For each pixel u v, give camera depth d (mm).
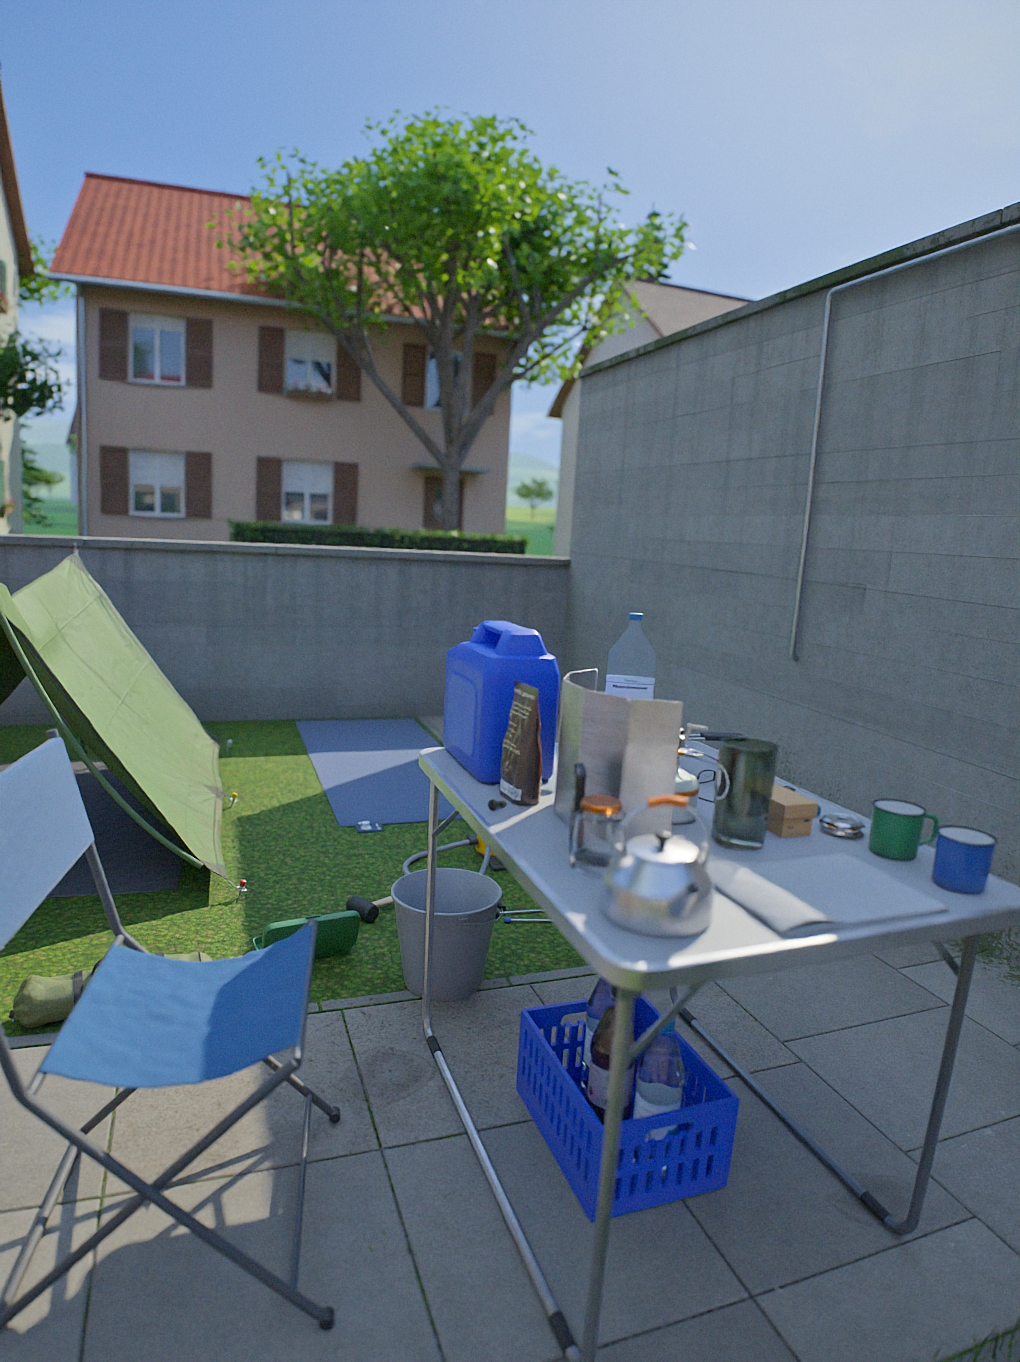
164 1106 1619
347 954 2275
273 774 3887
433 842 1839
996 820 2455
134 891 2561
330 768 4009
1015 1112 1723
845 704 3068
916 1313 1230
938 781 2664
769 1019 2062
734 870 1194
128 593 4567
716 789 1336
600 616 5012
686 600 4103
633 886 1019
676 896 981
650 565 4435
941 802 2651
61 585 3534
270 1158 1503
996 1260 1332
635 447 4571
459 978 2059
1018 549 2374
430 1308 1217
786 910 1062
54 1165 1437
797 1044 1959
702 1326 1204
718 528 3832
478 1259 1311
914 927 1072
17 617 2564
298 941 1442
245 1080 1719
